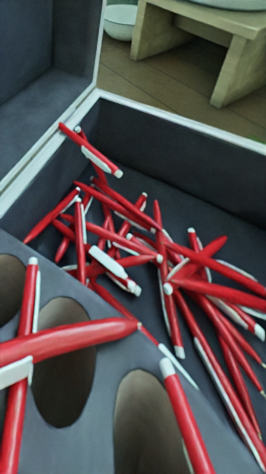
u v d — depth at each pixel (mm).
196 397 220
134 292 367
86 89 480
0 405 211
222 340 350
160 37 940
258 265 417
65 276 257
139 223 419
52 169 396
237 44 653
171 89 800
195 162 460
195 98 769
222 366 346
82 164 512
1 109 412
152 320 360
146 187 502
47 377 300
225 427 217
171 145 467
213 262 374
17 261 271
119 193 490
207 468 199
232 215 469
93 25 439
